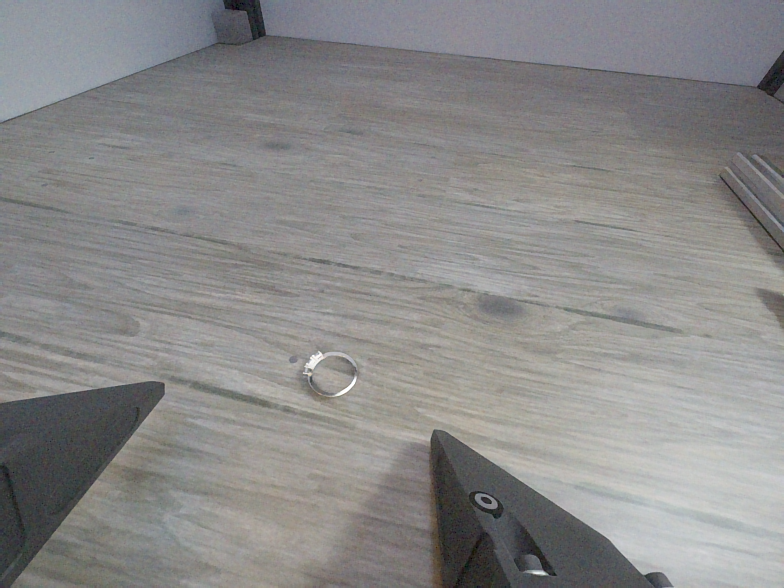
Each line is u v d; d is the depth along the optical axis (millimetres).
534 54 497
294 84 396
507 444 126
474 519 76
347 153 282
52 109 320
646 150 309
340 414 131
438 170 268
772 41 430
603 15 450
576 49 481
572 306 175
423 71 453
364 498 112
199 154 271
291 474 116
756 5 412
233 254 192
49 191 227
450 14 486
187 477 115
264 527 106
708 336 165
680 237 219
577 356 154
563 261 199
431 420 131
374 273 185
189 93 363
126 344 149
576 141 316
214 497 111
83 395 91
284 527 106
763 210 232
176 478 114
